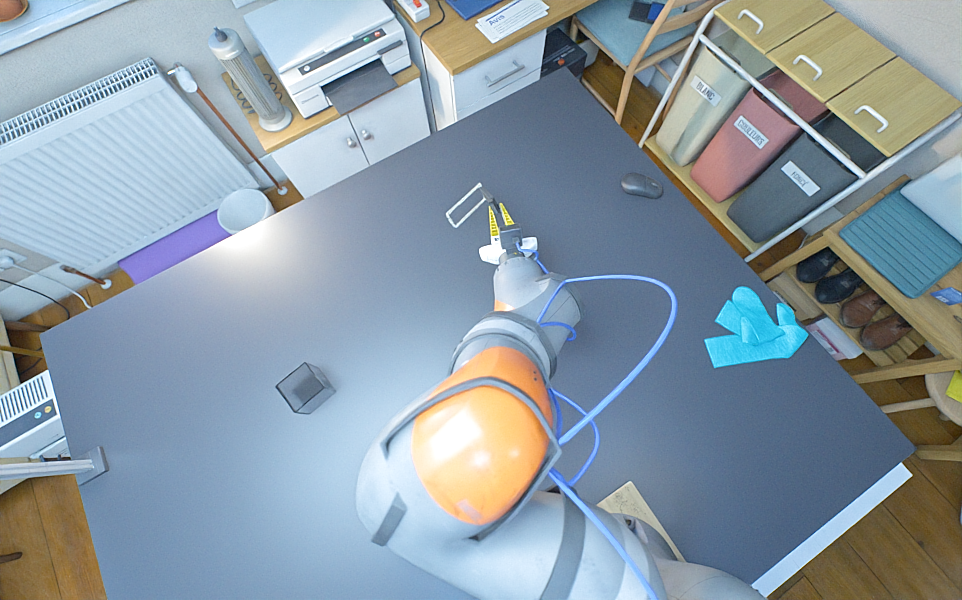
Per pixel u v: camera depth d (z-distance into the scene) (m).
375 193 1.124
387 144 1.654
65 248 1.555
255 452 0.912
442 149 1.167
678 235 1.062
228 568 0.840
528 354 0.504
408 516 0.349
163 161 1.501
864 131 1.171
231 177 1.720
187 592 0.827
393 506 0.345
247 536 0.858
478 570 0.385
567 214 1.089
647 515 0.844
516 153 1.157
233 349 0.990
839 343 1.607
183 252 1.826
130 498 0.887
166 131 1.418
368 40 1.296
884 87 1.221
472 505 0.331
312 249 1.073
